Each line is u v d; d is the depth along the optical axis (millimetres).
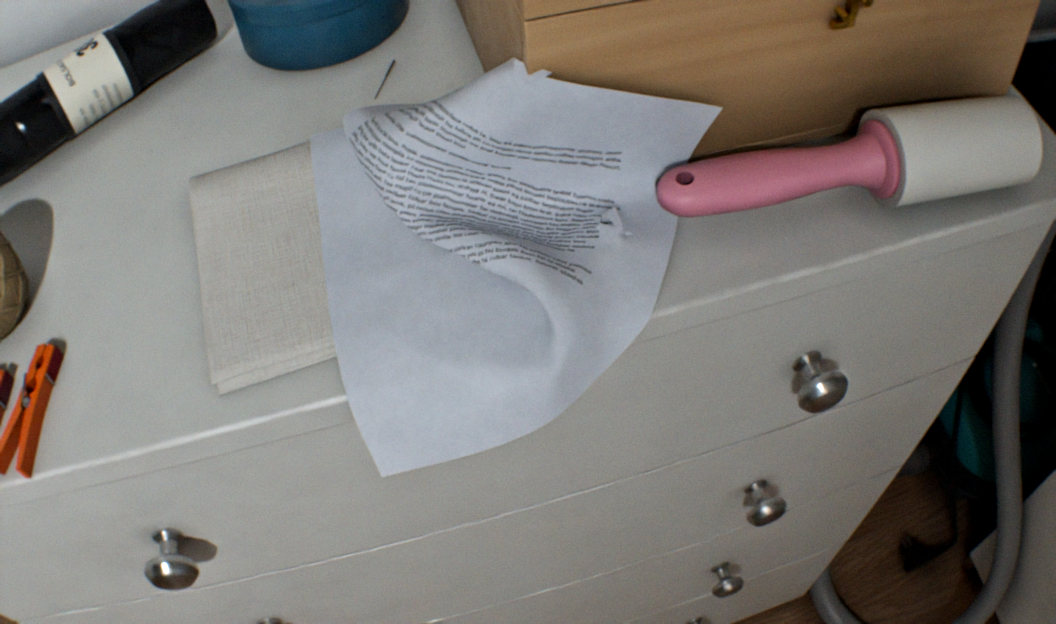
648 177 431
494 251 387
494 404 378
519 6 340
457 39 519
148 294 408
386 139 409
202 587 520
